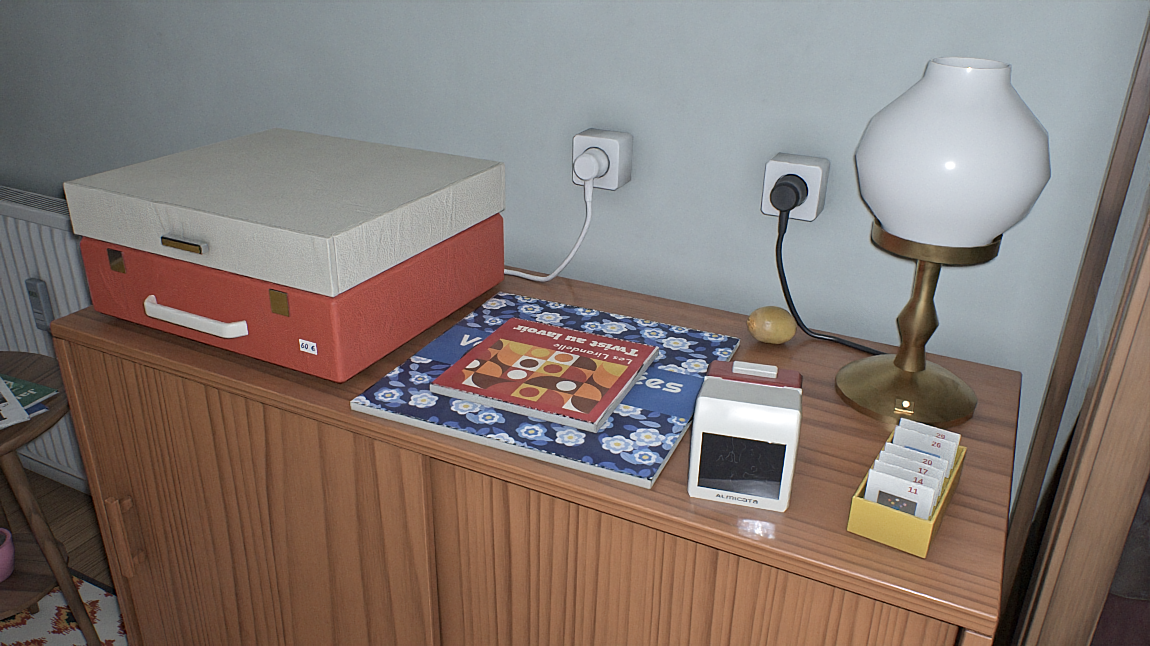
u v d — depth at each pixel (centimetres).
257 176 102.8
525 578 88.2
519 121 118.1
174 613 118.8
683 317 109.9
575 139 110.6
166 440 104.5
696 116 106.8
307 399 90.0
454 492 88.3
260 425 95.3
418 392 89.9
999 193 75.5
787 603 74.7
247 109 139.5
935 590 66.0
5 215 162.5
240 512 103.0
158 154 152.8
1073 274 94.4
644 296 115.7
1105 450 61.5
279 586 105.0
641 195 114.0
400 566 93.3
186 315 94.3
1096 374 63.0
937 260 81.0
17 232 162.6
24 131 167.4
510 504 85.3
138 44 145.2
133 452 108.7
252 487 100.1
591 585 84.4
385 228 91.7
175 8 138.6
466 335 102.1
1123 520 62.7
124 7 143.5
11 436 125.9
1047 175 77.7
